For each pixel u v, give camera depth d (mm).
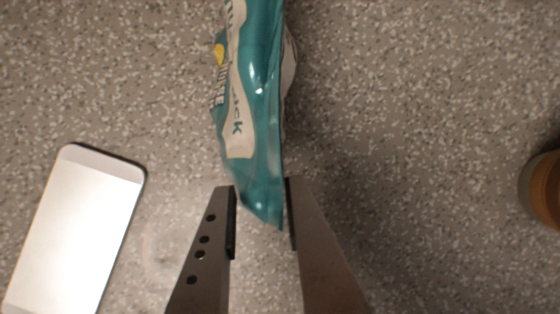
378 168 313
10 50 293
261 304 306
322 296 124
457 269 317
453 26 317
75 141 297
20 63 294
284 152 307
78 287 289
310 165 309
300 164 308
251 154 170
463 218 317
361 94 312
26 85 294
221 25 304
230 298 305
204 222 156
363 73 312
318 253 137
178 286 134
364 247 312
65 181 289
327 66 310
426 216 315
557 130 323
